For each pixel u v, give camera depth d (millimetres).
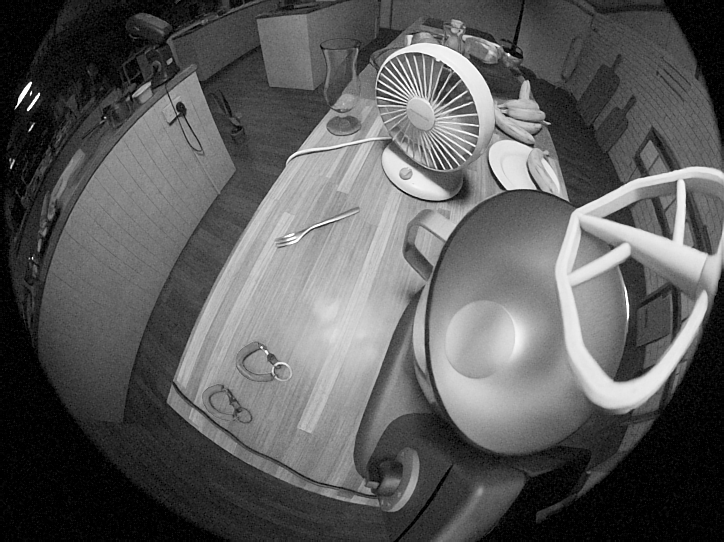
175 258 1239
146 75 3000
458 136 322
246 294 320
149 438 418
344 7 2206
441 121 330
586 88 2646
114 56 4059
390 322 306
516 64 726
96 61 3207
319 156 483
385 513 67
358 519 364
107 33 2978
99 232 624
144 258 966
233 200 1545
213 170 1458
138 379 699
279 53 2083
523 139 518
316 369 265
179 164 1137
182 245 1295
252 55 3294
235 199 1550
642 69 992
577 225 107
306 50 1994
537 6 2397
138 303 903
